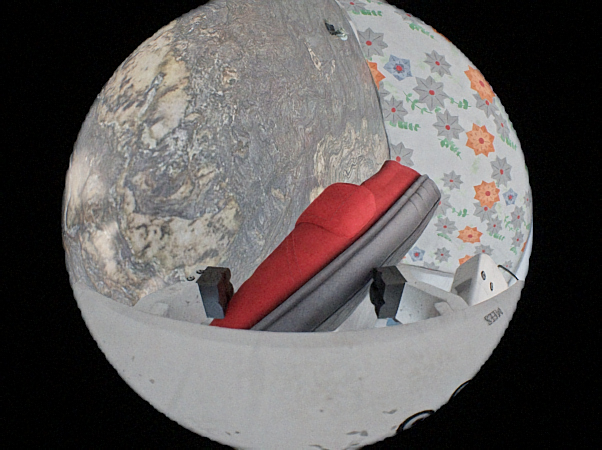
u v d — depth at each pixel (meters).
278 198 0.339
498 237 0.639
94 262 0.139
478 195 0.634
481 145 0.504
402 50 0.446
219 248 0.268
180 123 0.200
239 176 0.277
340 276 0.083
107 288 0.151
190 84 0.195
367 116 0.568
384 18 0.387
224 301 0.085
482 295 0.110
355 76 0.492
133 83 0.137
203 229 0.247
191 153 0.219
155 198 0.195
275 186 0.331
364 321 0.823
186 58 0.177
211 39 0.191
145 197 0.185
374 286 0.093
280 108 0.312
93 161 0.127
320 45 0.361
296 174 0.364
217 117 0.235
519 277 1.050
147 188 0.186
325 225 0.097
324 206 0.104
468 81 0.370
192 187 0.228
